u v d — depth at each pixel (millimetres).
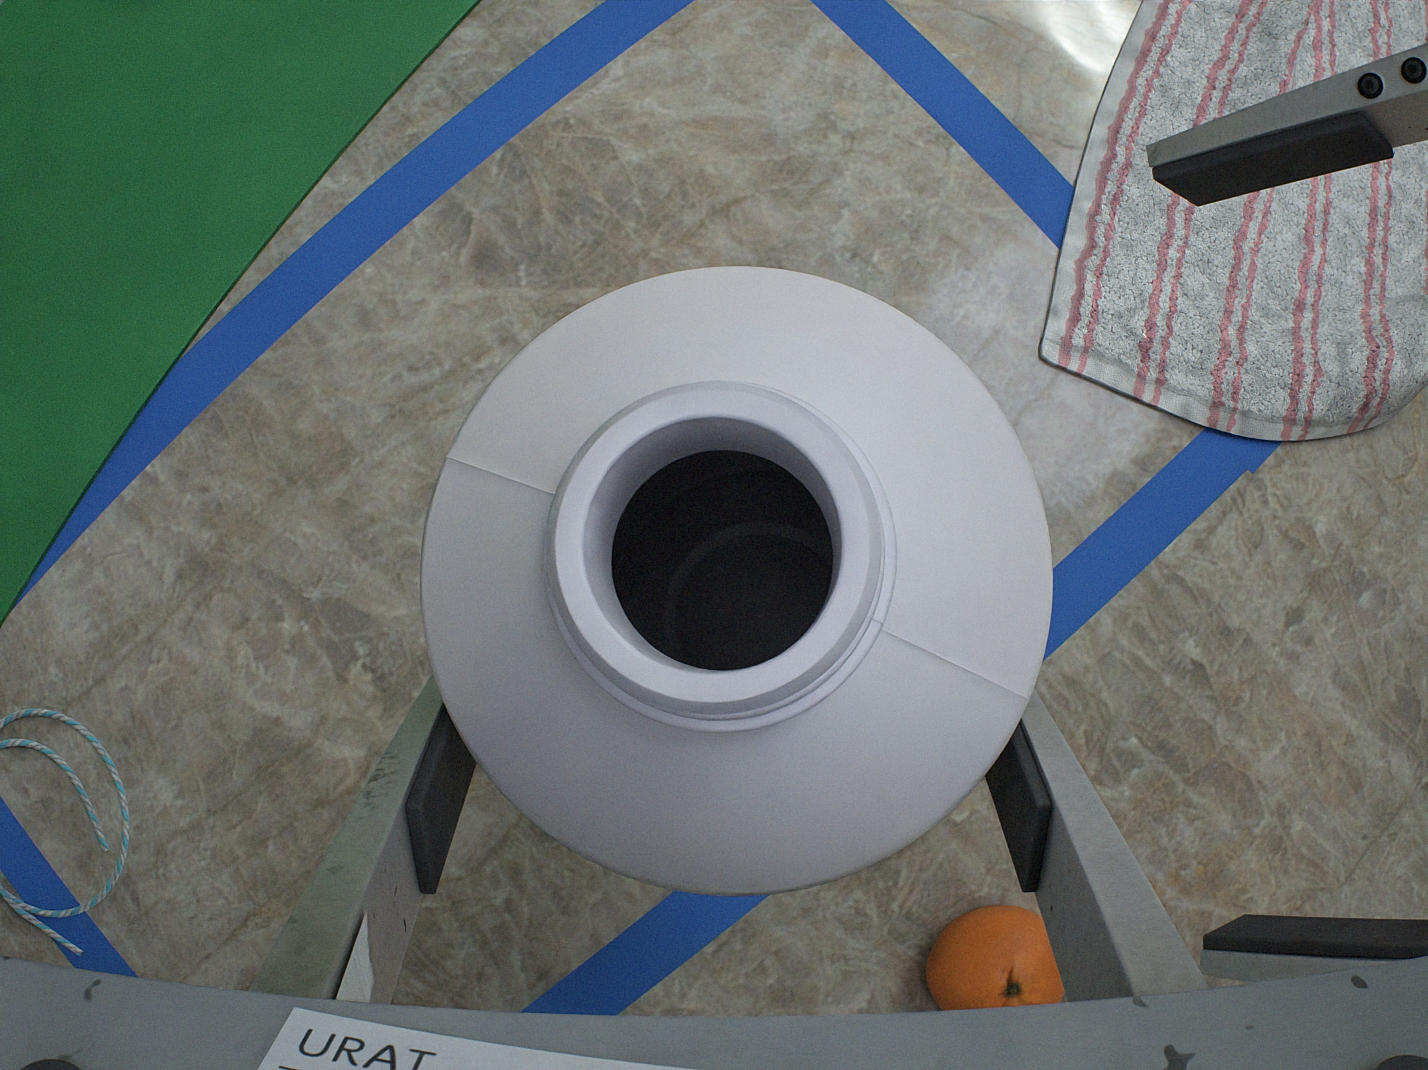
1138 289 522
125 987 75
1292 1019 72
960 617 135
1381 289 523
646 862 144
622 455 106
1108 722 519
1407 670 522
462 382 520
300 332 519
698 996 512
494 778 148
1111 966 111
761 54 528
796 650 103
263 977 106
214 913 509
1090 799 135
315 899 118
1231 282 523
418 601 516
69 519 514
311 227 521
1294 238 525
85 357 513
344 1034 73
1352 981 75
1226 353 515
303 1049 71
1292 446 525
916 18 530
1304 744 520
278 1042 72
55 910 505
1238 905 517
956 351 524
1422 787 520
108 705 512
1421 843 519
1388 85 123
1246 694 520
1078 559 521
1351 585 523
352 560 516
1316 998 74
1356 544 524
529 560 133
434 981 510
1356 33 530
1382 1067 64
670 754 130
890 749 135
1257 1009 73
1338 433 520
